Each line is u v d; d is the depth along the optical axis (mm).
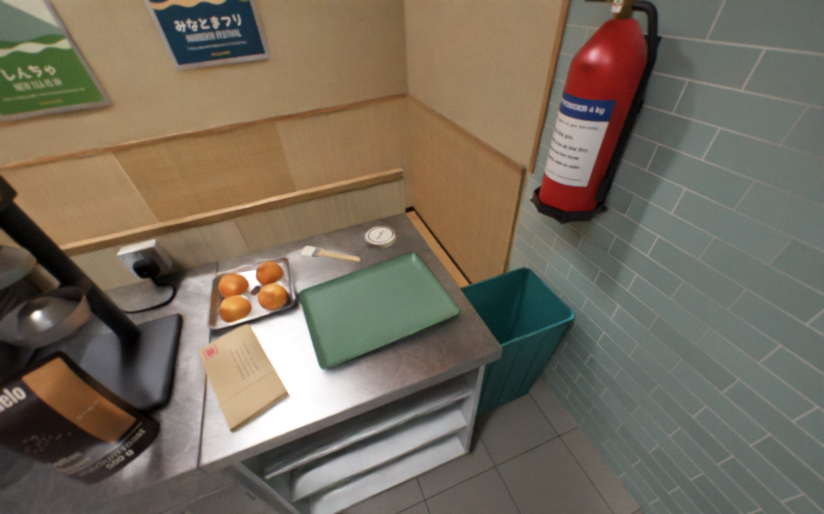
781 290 615
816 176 532
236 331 731
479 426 1375
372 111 2048
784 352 637
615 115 708
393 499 1204
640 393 999
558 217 886
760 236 621
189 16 1512
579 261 1084
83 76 1510
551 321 1199
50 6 1347
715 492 857
